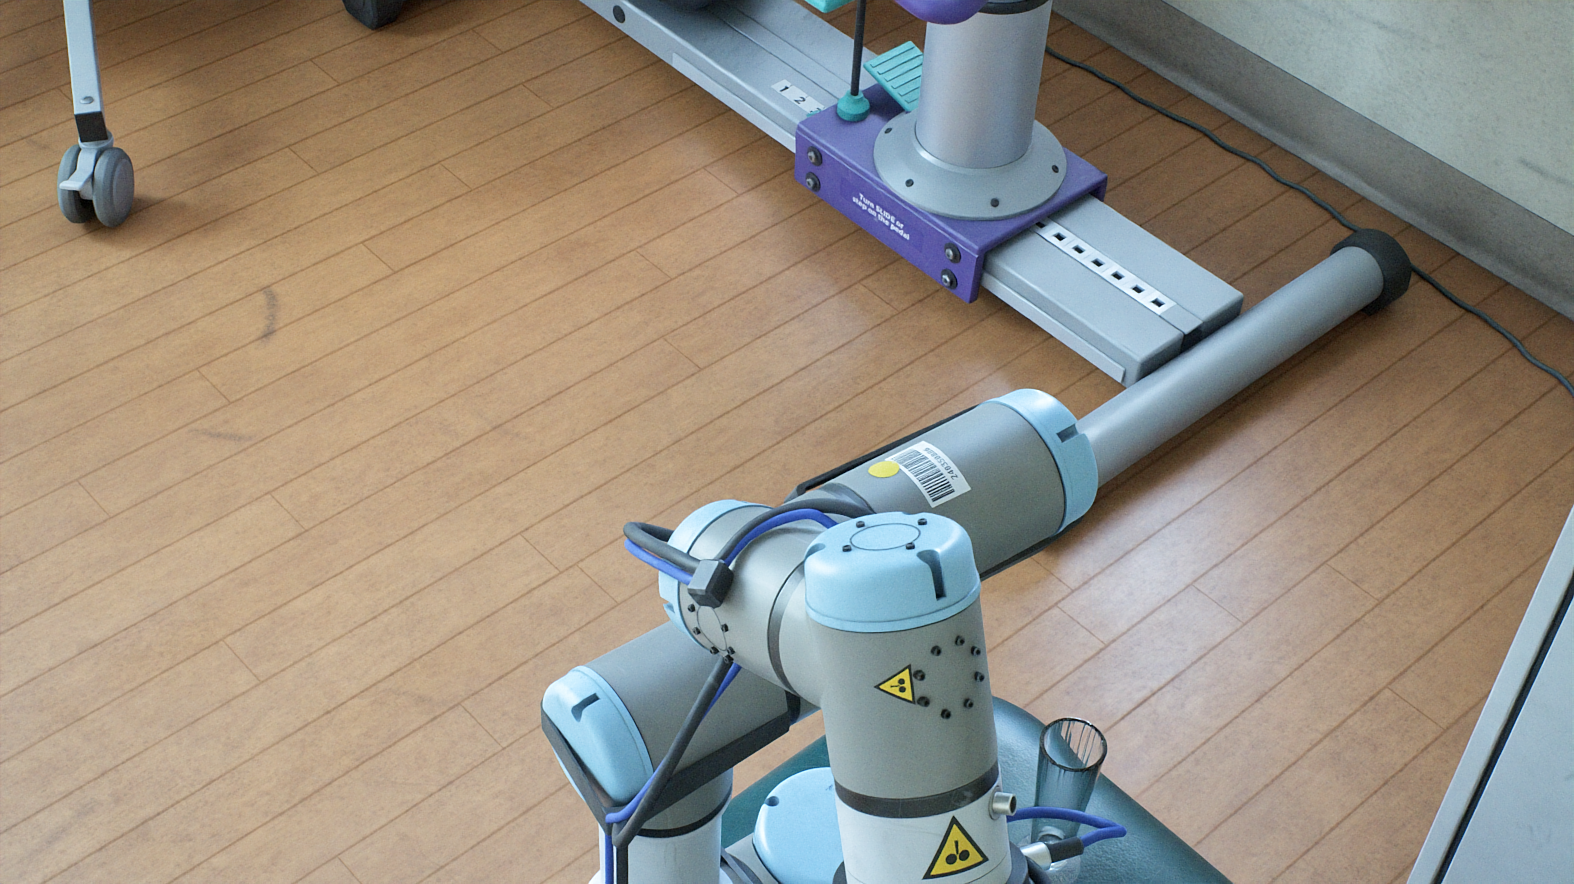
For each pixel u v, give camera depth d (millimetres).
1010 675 2233
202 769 2104
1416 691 2243
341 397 2490
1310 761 2170
